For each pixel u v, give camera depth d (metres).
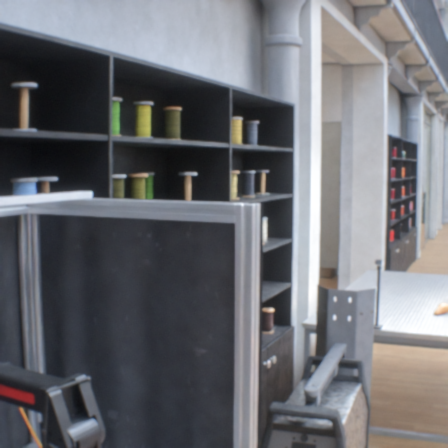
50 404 0.873
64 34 2.389
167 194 3.202
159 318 1.483
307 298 4.420
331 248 9.525
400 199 8.678
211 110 3.067
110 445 1.568
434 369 5.024
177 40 3.252
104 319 1.539
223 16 3.777
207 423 1.439
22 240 1.564
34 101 2.217
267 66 4.394
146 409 1.532
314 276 4.529
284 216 4.052
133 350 1.525
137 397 1.536
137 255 1.498
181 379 1.463
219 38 3.738
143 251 1.492
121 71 2.447
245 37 4.118
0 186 2.102
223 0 3.767
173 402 1.482
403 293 4.263
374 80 7.120
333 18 4.896
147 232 1.482
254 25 4.260
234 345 1.404
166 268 1.459
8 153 2.131
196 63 3.470
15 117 2.152
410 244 9.810
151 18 2.995
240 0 4.014
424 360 5.274
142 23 2.922
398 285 4.550
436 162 14.484
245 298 1.328
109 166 2.108
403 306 3.867
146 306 1.502
